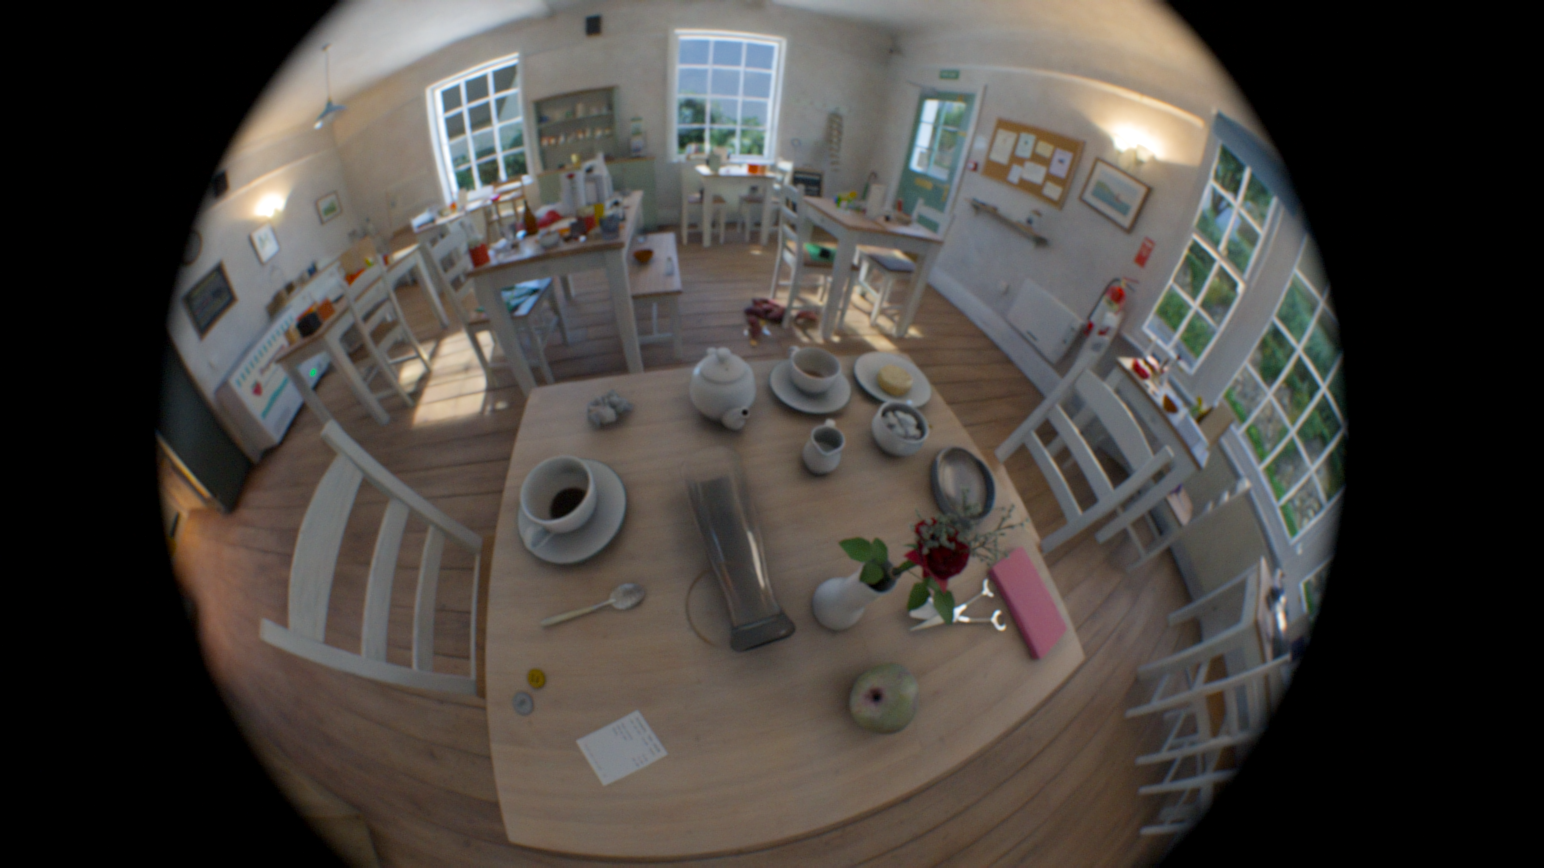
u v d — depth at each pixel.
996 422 1.693
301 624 0.119
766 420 0.533
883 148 3.053
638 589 0.342
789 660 0.308
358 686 0.459
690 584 0.357
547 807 0.160
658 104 2.464
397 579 0.818
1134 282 1.063
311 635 0.129
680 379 0.582
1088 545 1.154
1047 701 0.711
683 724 0.254
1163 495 0.786
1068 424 0.673
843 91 2.607
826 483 0.463
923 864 0.370
